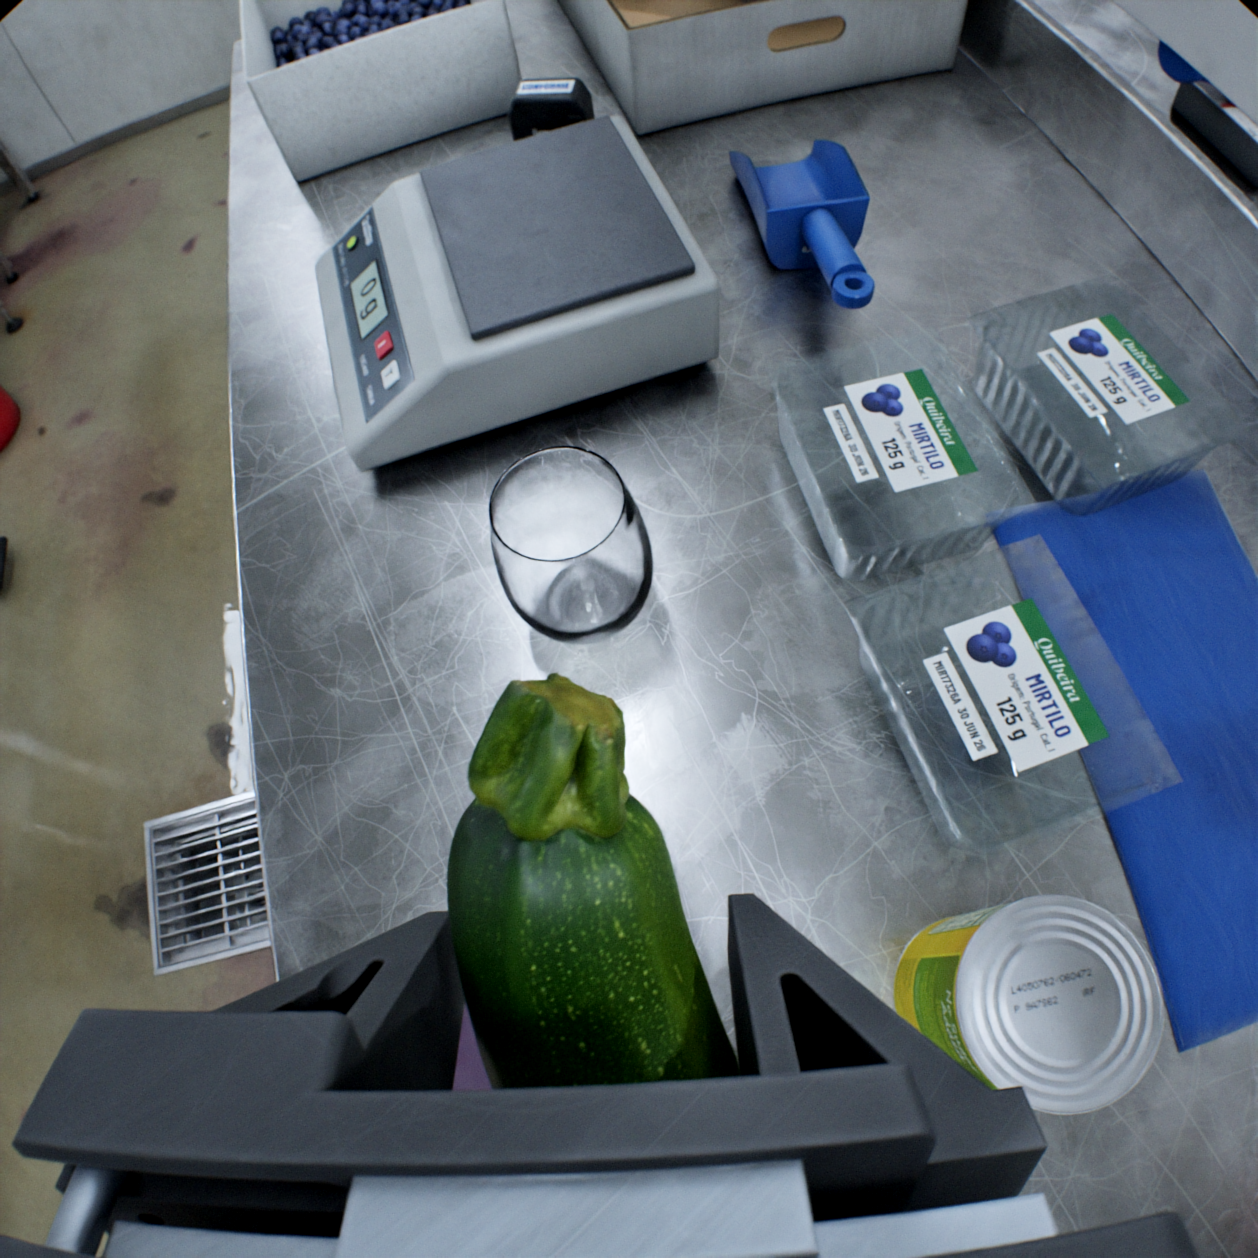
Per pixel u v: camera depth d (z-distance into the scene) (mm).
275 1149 64
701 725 413
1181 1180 305
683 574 450
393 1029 90
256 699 445
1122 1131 318
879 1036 97
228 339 569
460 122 641
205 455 1656
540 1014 100
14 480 1701
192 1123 66
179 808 1337
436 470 497
